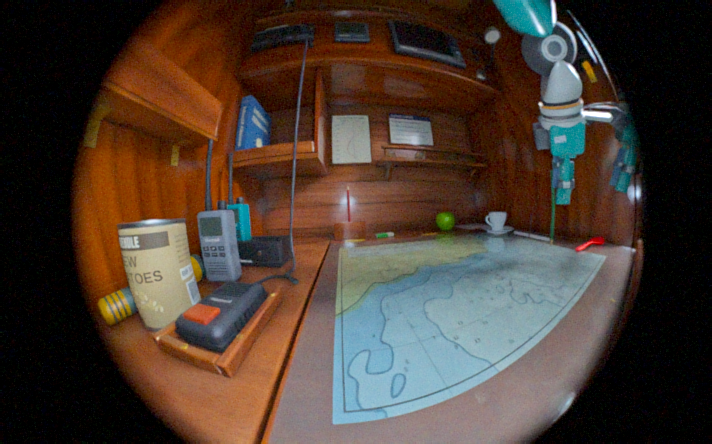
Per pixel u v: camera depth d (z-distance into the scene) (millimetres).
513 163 435
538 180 341
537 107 284
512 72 322
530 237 308
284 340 106
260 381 62
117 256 75
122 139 76
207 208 196
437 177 649
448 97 510
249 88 394
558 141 113
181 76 108
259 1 260
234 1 168
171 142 165
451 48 353
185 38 113
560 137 108
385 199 631
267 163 369
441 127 643
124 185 91
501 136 466
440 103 561
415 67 365
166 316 74
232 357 66
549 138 129
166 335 57
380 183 627
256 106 411
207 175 196
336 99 552
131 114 67
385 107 615
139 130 98
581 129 79
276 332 115
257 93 431
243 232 292
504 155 471
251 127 403
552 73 73
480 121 559
